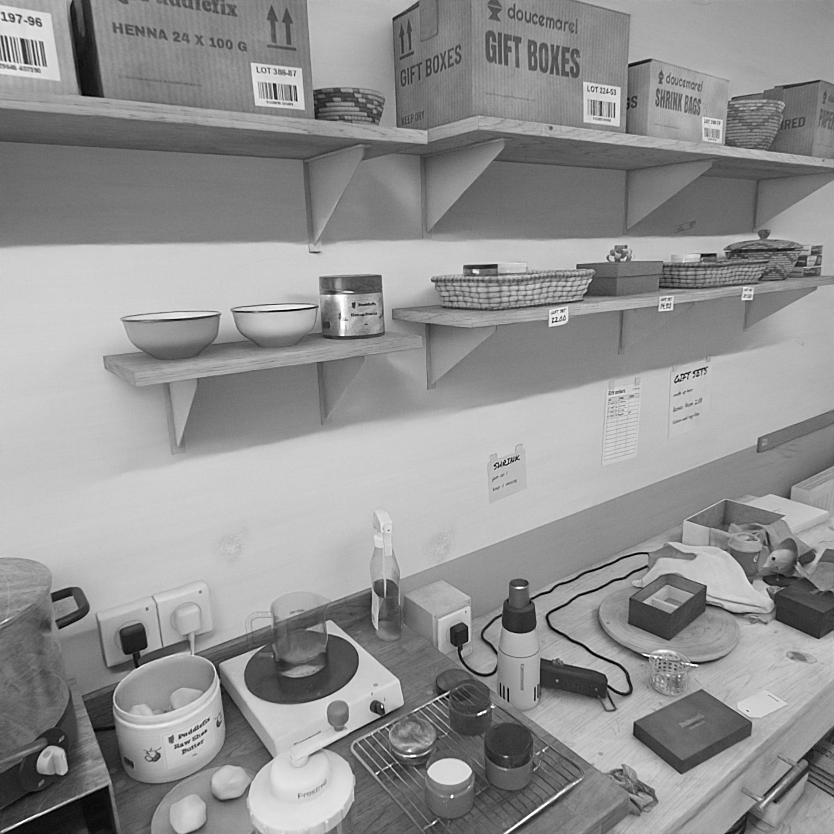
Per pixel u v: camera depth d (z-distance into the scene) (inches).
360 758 36.47
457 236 51.85
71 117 28.31
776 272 68.10
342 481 49.53
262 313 37.23
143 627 40.18
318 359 38.13
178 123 30.34
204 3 30.77
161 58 30.23
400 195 48.06
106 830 33.38
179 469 41.95
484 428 57.37
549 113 42.86
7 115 27.55
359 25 43.81
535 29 41.08
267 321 37.43
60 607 39.16
